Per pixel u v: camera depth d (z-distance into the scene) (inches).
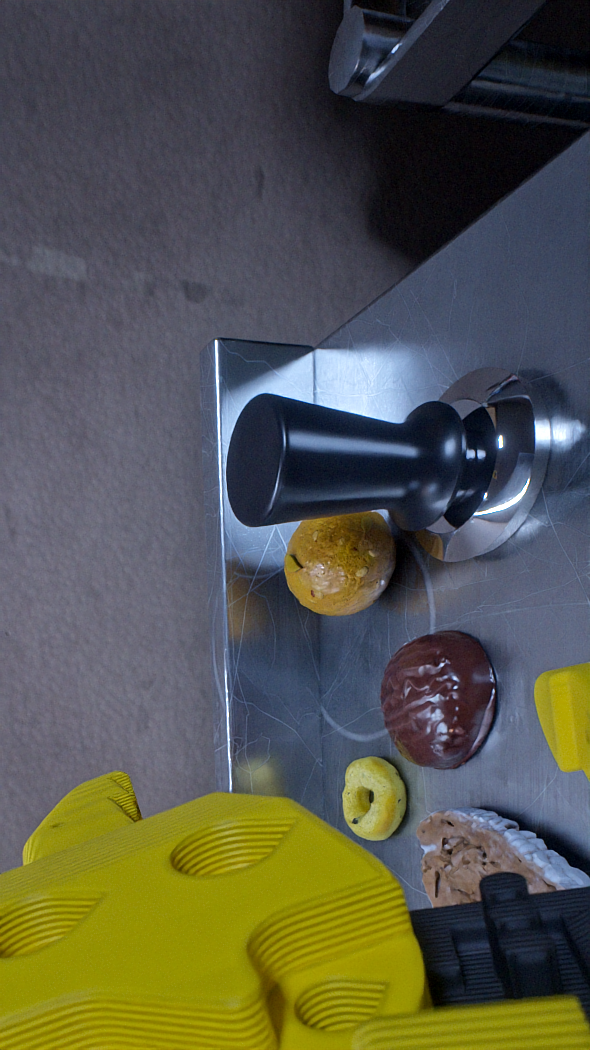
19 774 16.70
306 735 17.09
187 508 17.58
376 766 15.13
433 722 13.26
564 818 12.12
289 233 17.99
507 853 12.25
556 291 11.82
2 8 15.94
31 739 16.75
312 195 18.11
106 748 17.28
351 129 18.31
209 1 17.18
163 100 16.98
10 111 16.06
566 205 11.66
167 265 17.17
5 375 16.23
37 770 16.82
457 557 13.09
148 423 17.21
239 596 16.43
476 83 16.00
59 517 16.70
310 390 16.67
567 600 11.84
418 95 15.66
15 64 16.05
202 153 17.28
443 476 12.06
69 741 17.01
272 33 17.63
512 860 12.18
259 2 17.51
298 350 16.54
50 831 3.80
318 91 18.02
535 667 12.37
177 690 17.73
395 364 14.63
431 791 14.45
